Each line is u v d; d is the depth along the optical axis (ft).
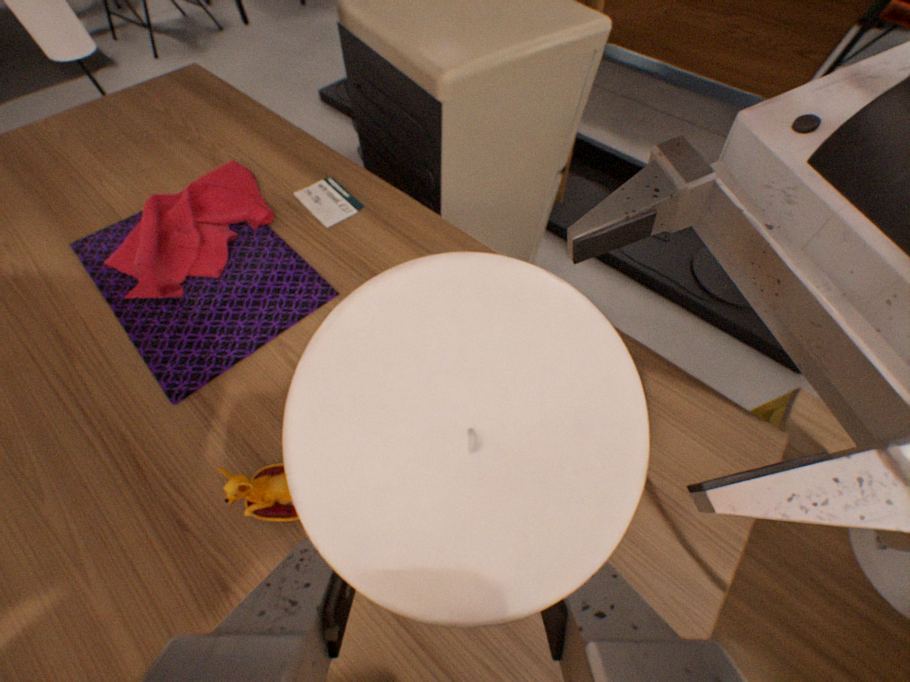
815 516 0.277
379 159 3.087
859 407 0.331
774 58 5.994
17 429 1.331
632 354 1.536
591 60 2.423
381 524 0.213
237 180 1.981
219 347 1.508
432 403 0.221
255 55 7.797
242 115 2.397
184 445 1.312
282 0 9.325
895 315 0.289
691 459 1.320
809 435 1.751
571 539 0.217
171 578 1.110
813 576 1.458
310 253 1.792
